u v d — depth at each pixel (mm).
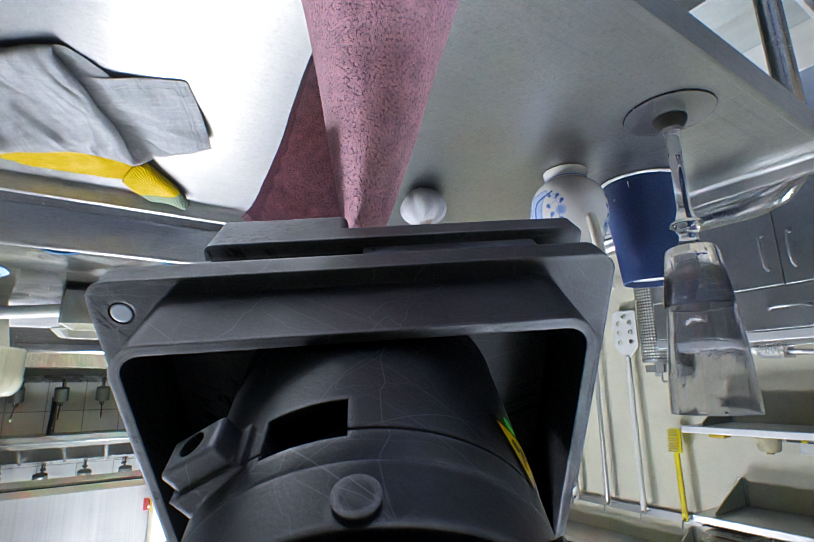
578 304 102
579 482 2975
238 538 52
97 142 367
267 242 108
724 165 489
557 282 99
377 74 149
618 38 304
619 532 2717
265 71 330
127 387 81
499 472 64
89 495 2237
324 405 68
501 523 55
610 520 2772
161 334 80
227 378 102
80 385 3767
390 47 148
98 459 3643
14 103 324
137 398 84
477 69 333
